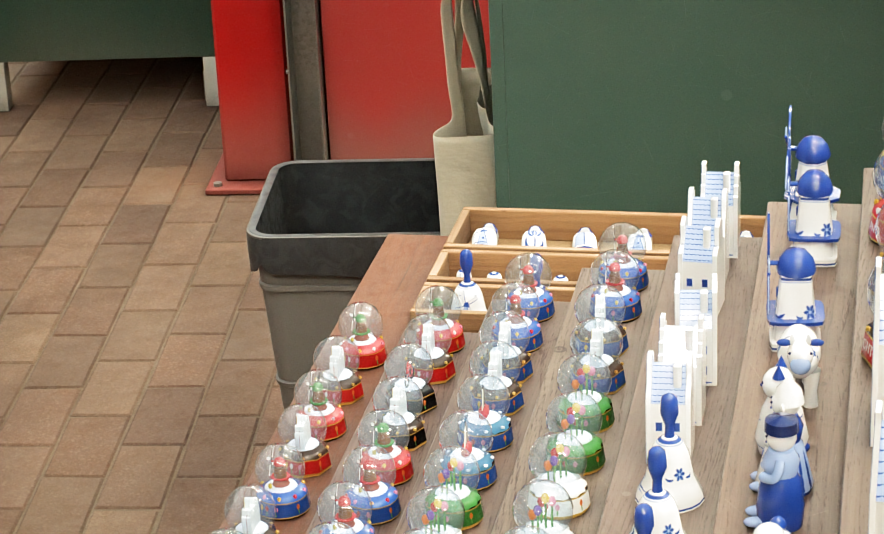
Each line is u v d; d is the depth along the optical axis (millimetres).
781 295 1873
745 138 3046
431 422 2120
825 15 2974
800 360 1748
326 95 4634
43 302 4239
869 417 1691
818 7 2971
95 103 5275
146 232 4532
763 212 3084
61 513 3497
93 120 5166
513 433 2013
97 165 4896
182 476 3595
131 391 3879
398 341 2372
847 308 1957
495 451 1981
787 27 2984
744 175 3066
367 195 3634
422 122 4641
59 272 4367
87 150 4984
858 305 1874
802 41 2990
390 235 2636
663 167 3070
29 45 5187
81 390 3897
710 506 1729
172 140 5019
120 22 5152
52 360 4005
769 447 1608
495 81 3041
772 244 2092
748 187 3072
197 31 5148
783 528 1566
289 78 4583
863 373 1759
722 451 1809
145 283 4299
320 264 3356
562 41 3013
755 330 1925
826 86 3011
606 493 1831
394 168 3617
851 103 3017
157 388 3892
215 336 4069
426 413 2138
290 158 4706
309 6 4597
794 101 3022
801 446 1655
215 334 4082
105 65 5531
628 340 2091
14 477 3610
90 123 5148
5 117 5215
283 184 3623
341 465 2051
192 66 5494
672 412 1711
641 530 1561
